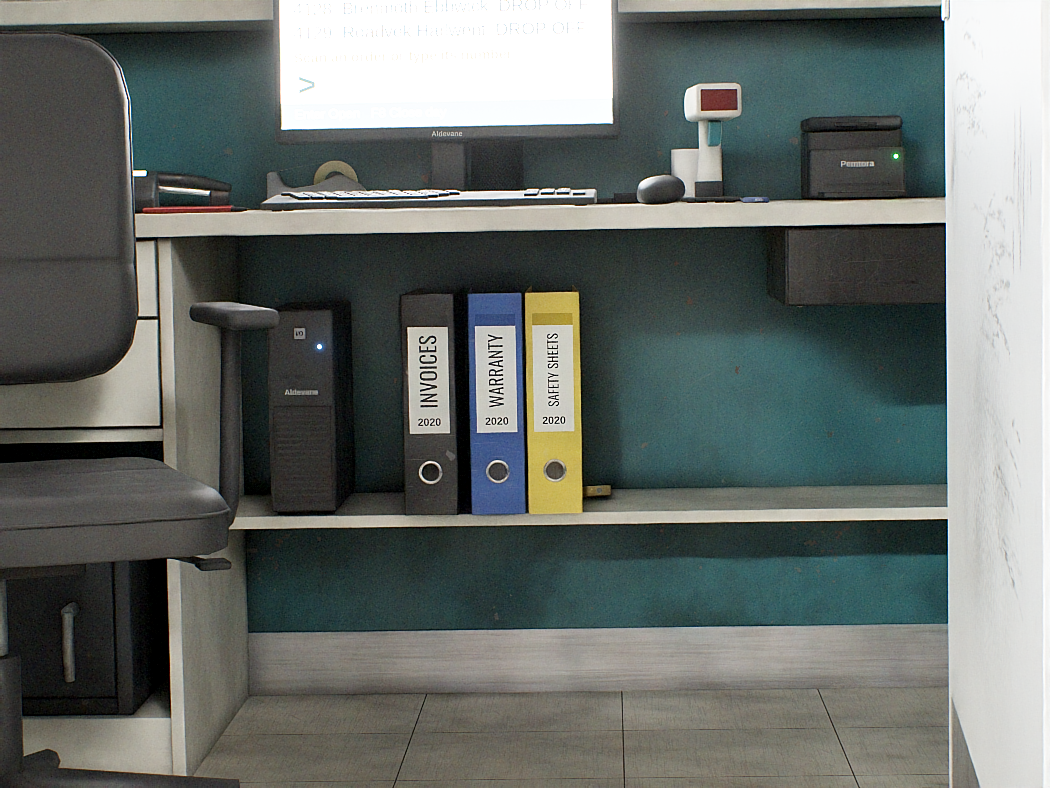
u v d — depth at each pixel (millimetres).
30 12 3774
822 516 3736
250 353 4028
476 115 3673
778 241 3499
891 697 3965
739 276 3998
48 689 3484
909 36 3963
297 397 3745
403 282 4013
